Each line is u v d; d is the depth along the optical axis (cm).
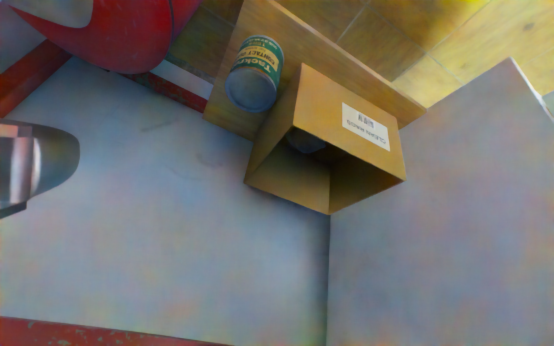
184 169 70.6
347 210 72.0
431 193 49.8
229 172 77.4
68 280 49.0
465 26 60.6
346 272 62.9
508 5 56.0
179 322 54.7
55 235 50.9
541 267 32.5
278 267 71.8
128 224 57.9
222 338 57.4
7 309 44.0
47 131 7.7
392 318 47.4
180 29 41.4
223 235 68.0
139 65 39.7
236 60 46.6
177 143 73.0
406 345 43.5
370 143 51.0
